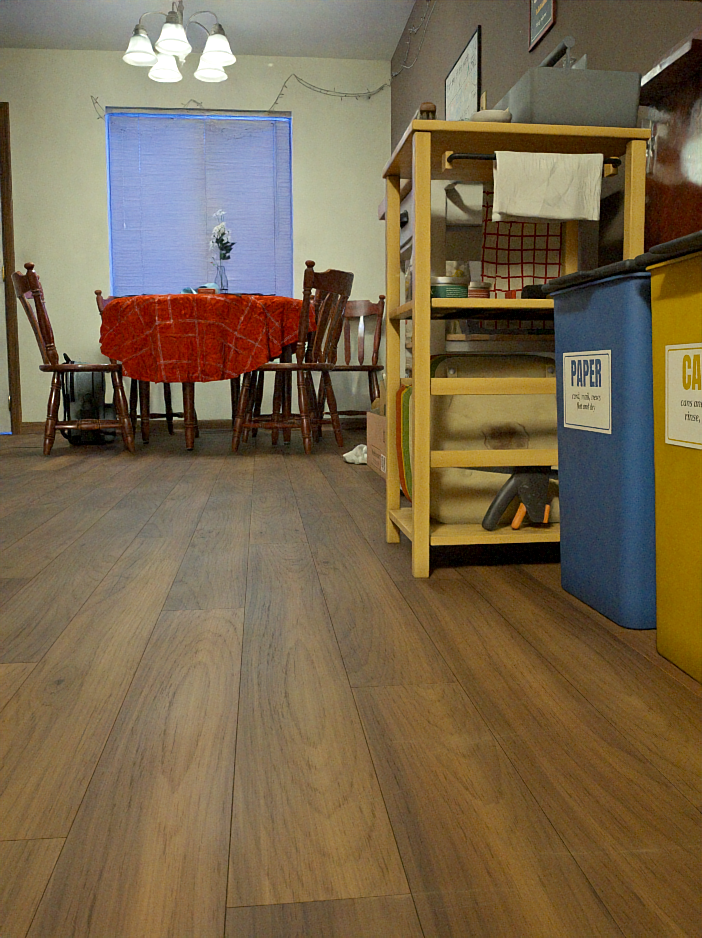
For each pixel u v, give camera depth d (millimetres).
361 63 5212
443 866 592
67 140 5050
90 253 5142
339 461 3440
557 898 553
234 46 4984
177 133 5169
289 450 3964
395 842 623
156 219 5213
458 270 2890
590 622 1180
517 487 1479
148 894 560
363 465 3281
